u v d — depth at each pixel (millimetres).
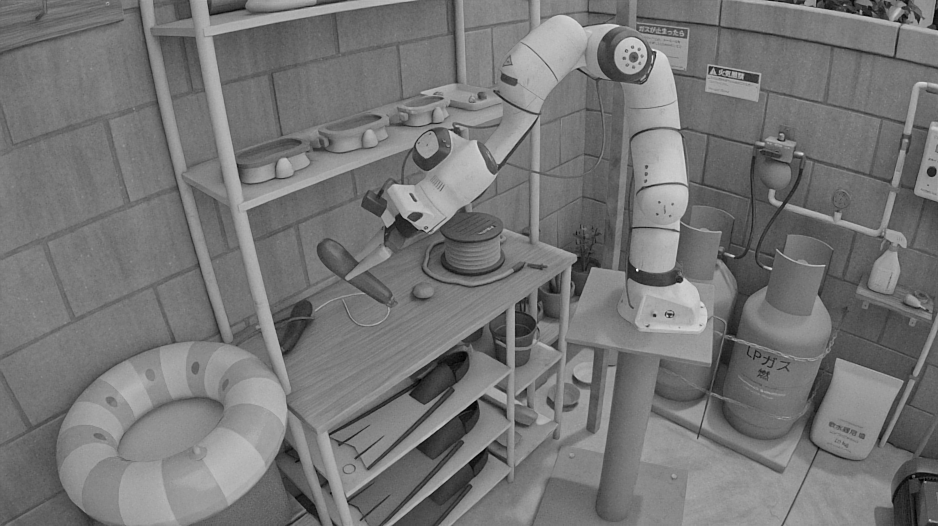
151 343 1284
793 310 1748
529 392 2115
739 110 1929
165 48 1105
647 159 1181
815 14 1601
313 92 1417
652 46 2057
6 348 1016
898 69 1497
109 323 1190
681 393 2174
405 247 1831
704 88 1988
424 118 1390
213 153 1269
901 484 1556
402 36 1567
